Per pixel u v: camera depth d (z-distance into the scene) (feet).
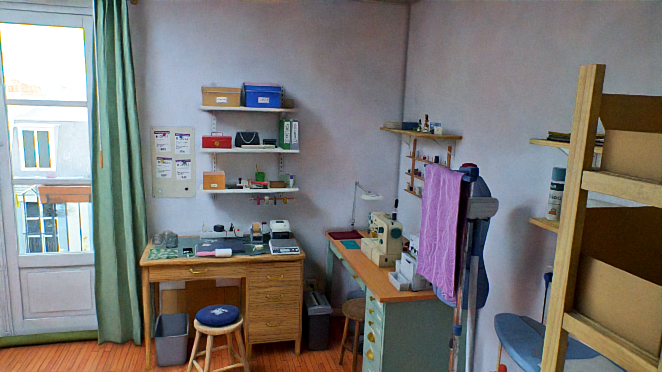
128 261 10.473
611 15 5.835
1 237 10.522
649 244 3.124
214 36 10.840
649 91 5.335
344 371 10.253
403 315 8.423
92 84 9.762
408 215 11.975
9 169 10.357
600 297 2.813
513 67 7.743
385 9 11.668
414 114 11.570
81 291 11.217
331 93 11.733
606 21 5.909
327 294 12.400
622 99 2.904
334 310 12.807
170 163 11.105
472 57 8.964
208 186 10.689
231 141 10.655
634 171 2.575
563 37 6.635
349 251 10.698
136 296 10.627
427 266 6.352
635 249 3.081
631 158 2.592
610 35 5.852
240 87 11.186
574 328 2.900
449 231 5.736
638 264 3.106
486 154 8.527
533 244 7.290
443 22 10.081
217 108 10.393
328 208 12.273
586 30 6.226
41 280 10.957
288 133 10.868
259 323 10.443
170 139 11.007
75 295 11.201
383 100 12.088
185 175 11.237
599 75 2.730
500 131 8.106
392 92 12.106
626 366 2.536
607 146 2.748
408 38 11.892
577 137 2.855
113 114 9.973
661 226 3.212
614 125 2.791
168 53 10.674
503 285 8.056
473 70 8.933
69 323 11.271
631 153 2.592
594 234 3.061
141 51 10.535
